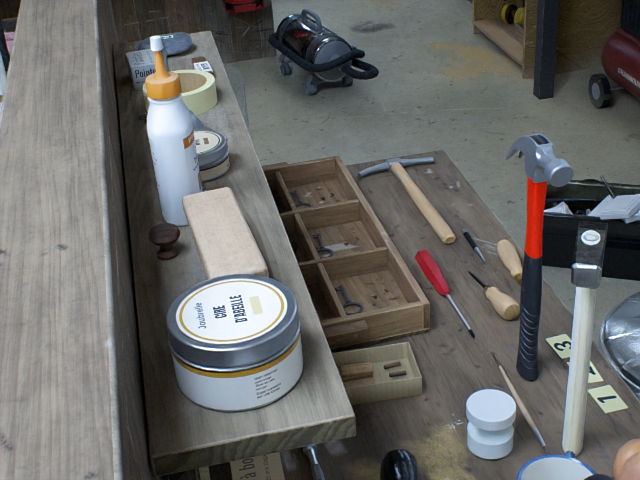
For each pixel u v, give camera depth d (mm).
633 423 1131
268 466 1050
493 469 1084
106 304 637
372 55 4655
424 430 1146
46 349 599
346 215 1556
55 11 1214
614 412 1149
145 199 1061
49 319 627
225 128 1209
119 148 1163
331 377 774
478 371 1232
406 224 1563
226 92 1312
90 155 839
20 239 720
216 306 763
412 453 1115
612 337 1863
